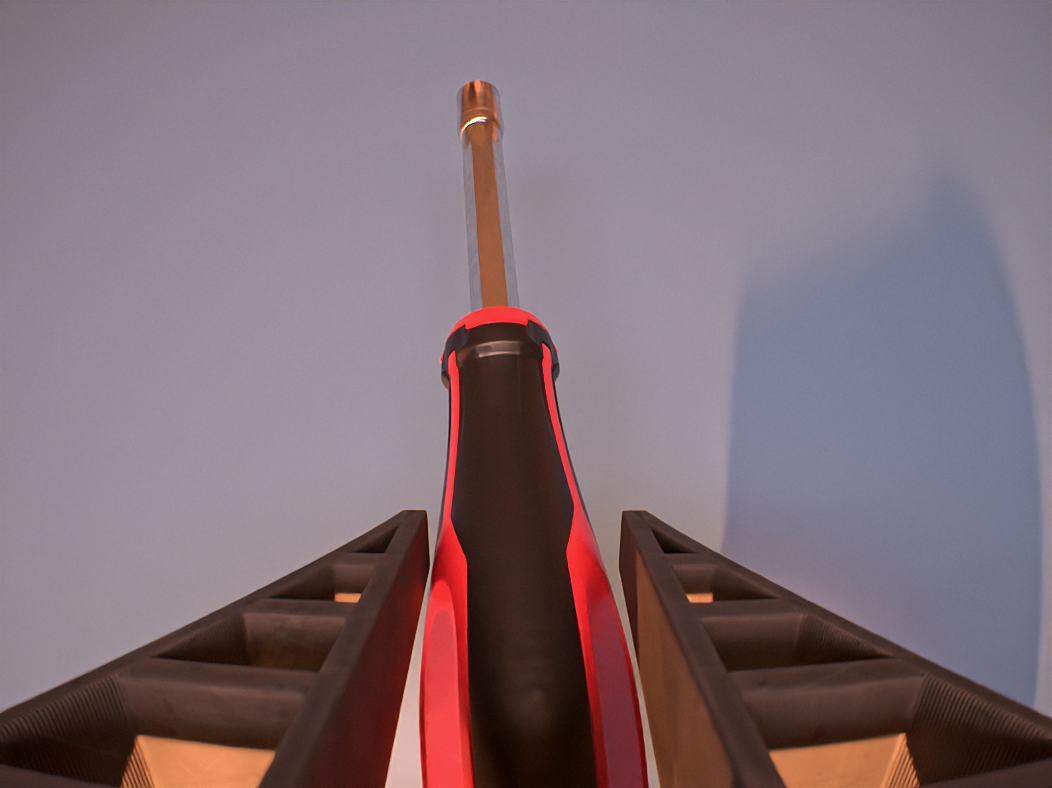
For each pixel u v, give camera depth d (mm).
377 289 214
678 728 61
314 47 259
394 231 221
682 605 70
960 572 167
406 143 235
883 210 209
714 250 209
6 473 203
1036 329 190
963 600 165
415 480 191
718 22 245
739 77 234
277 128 244
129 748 54
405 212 224
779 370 193
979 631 161
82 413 209
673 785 62
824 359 193
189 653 61
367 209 226
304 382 205
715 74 235
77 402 210
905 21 241
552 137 230
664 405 192
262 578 185
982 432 180
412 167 230
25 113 268
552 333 203
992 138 217
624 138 227
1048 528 168
